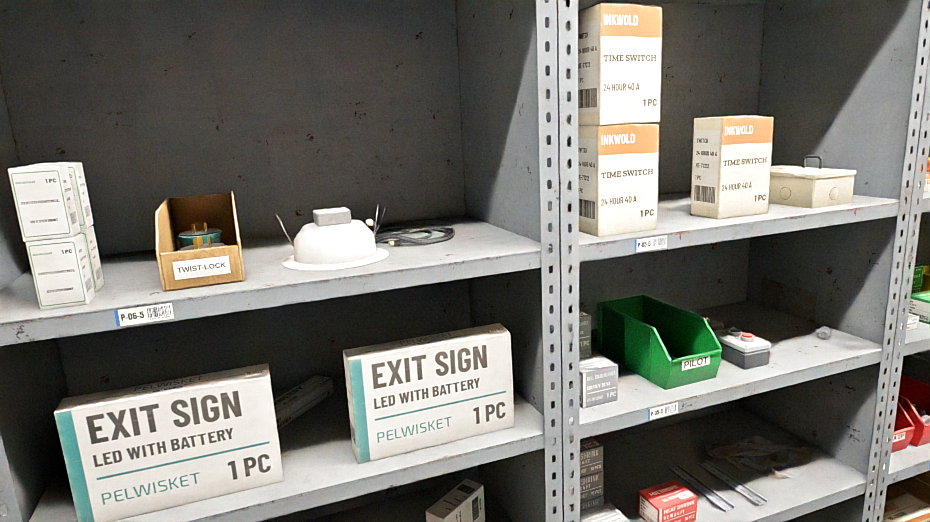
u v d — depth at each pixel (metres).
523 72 1.137
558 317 1.130
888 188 1.448
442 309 1.542
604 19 1.086
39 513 1.003
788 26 1.644
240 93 1.280
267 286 0.937
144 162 1.242
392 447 1.117
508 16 1.166
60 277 0.868
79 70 1.172
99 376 1.292
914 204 1.414
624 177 1.168
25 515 0.977
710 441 1.788
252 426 1.019
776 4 1.671
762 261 1.827
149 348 1.316
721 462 1.681
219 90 1.265
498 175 1.303
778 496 1.524
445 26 1.403
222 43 1.249
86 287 0.890
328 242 1.034
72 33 1.157
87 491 0.949
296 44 1.299
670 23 1.611
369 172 1.408
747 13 1.691
